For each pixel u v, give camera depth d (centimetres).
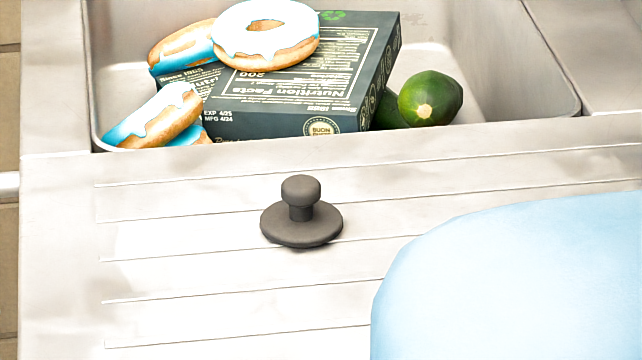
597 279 54.0
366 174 110.0
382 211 106.0
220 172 109.9
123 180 109.0
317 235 101.9
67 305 97.1
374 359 56.6
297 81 138.4
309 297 97.8
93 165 111.0
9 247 196.7
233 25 140.7
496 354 52.1
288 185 102.0
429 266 57.3
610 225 58.0
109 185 108.6
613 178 109.3
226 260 101.2
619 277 53.8
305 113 133.7
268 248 102.3
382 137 114.3
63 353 93.1
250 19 143.1
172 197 107.5
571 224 58.4
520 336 52.5
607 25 129.7
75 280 99.3
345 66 139.9
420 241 59.4
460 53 156.5
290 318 96.0
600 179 109.2
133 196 107.6
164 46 148.0
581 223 58.4
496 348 52.4
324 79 138.3
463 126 115.7
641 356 50.1
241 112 135.0
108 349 93.4
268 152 112.5
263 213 104.1
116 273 99.9
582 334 51.7
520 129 115.3
